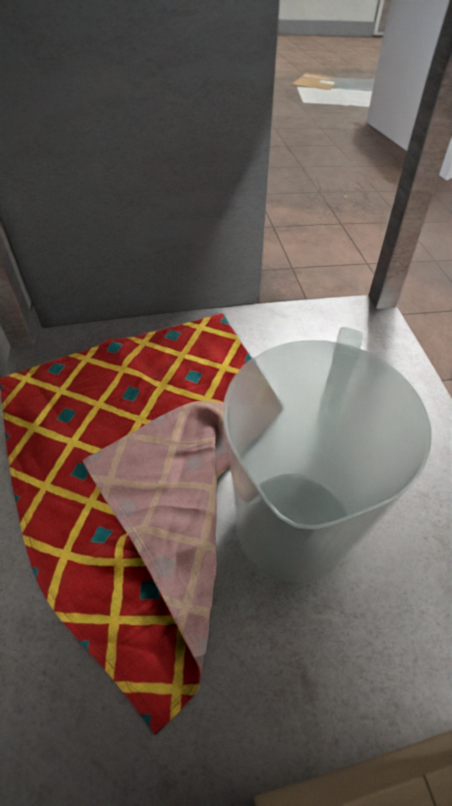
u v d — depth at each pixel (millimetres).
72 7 496
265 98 618
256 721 347
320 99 2023
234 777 322
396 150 1627
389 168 1507
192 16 523
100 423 534
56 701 351
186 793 315
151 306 887
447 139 483
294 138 1655
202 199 731
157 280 842
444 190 1416
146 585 417
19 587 410
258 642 387
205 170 692
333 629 395
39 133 599
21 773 319
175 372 588
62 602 403
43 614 396
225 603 409
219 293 893
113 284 830
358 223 1236
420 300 1020
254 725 345
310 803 234
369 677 368
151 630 391
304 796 259
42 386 569
